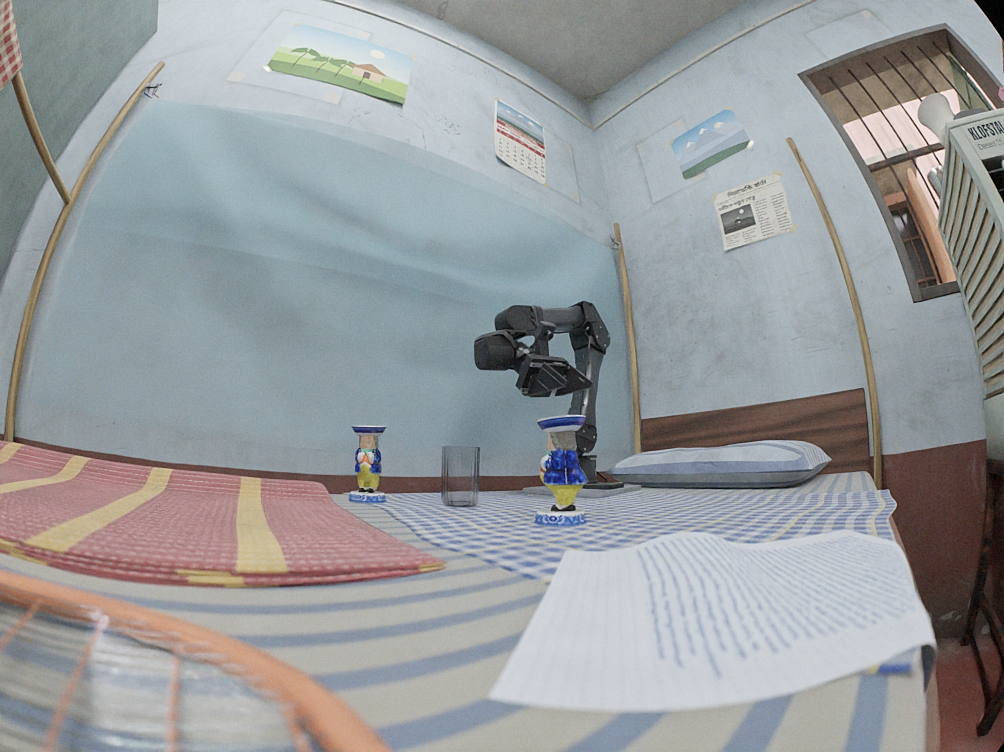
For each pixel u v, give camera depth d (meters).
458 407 0.956
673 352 1.260
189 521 0.256
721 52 0.956
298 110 0.788
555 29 1.223
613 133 1.553
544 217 1.274
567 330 0.916
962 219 0.241
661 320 1.315
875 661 0.051
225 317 0.662
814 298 0.806
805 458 0.525
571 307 0.871
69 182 0.407
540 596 0.191
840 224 0.703
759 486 0.612
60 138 0.332
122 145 0.492
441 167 1.042
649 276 1.373
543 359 0.693
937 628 0.285
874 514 0.222
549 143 1.400
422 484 0.869
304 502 0.481
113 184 0.492
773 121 0.842
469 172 1.104
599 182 1.567
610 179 1.572
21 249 0.335
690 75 1.123
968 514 0.308
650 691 0.087
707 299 1.147
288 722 0.058
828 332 0.768
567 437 0.438
